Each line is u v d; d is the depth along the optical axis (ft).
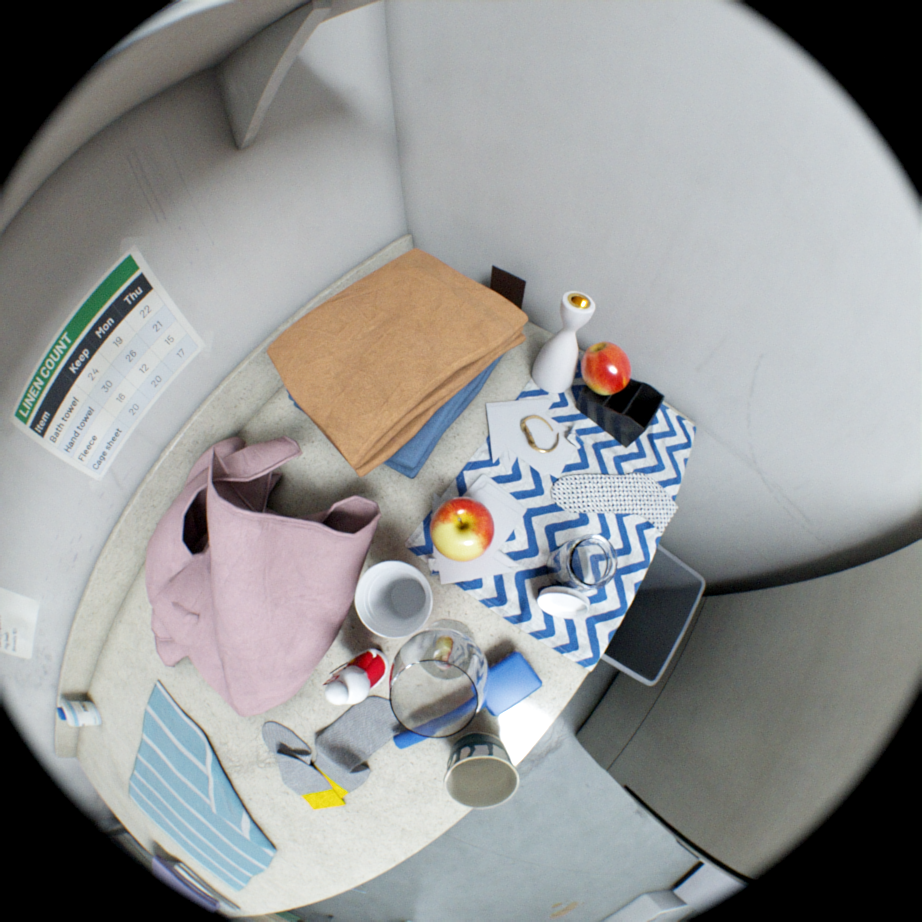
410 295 1.449
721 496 1.908
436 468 1.552
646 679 2.058
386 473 1.542
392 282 1.502
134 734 0.709
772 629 1.491
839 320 0.607
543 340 1.907
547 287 1.696
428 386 1.267
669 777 1.264
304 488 1.508
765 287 0.840
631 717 2.394
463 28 0.573
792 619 1.330
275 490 1.502
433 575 1.321
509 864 1.863
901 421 0.447
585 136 0.870
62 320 0.483
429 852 2.047
